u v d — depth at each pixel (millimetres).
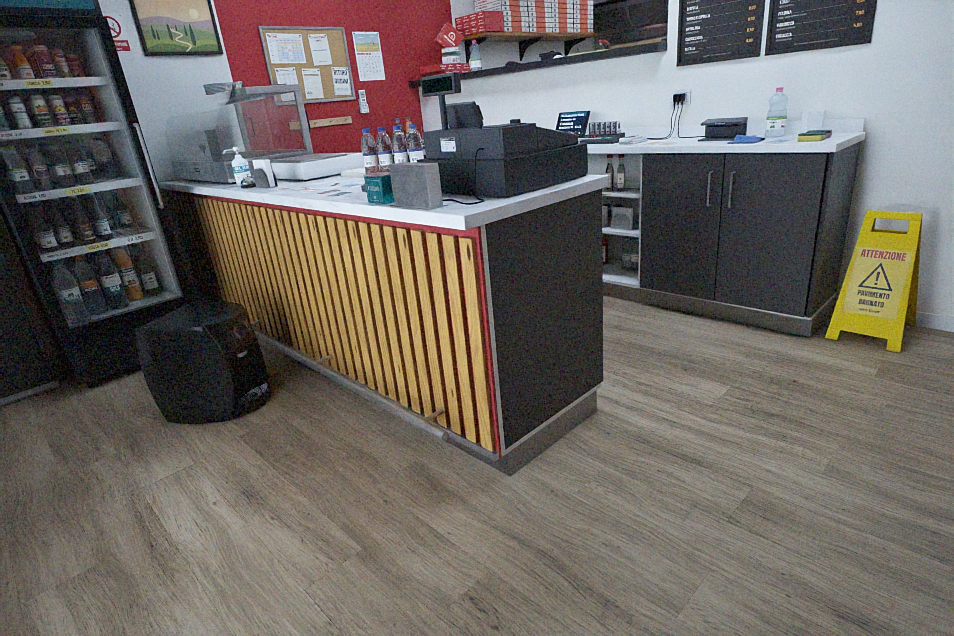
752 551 1462
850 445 1829
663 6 5263
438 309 1722
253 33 3575
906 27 2288
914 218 2307
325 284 2241
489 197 1664
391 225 1789
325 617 1396
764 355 2467
